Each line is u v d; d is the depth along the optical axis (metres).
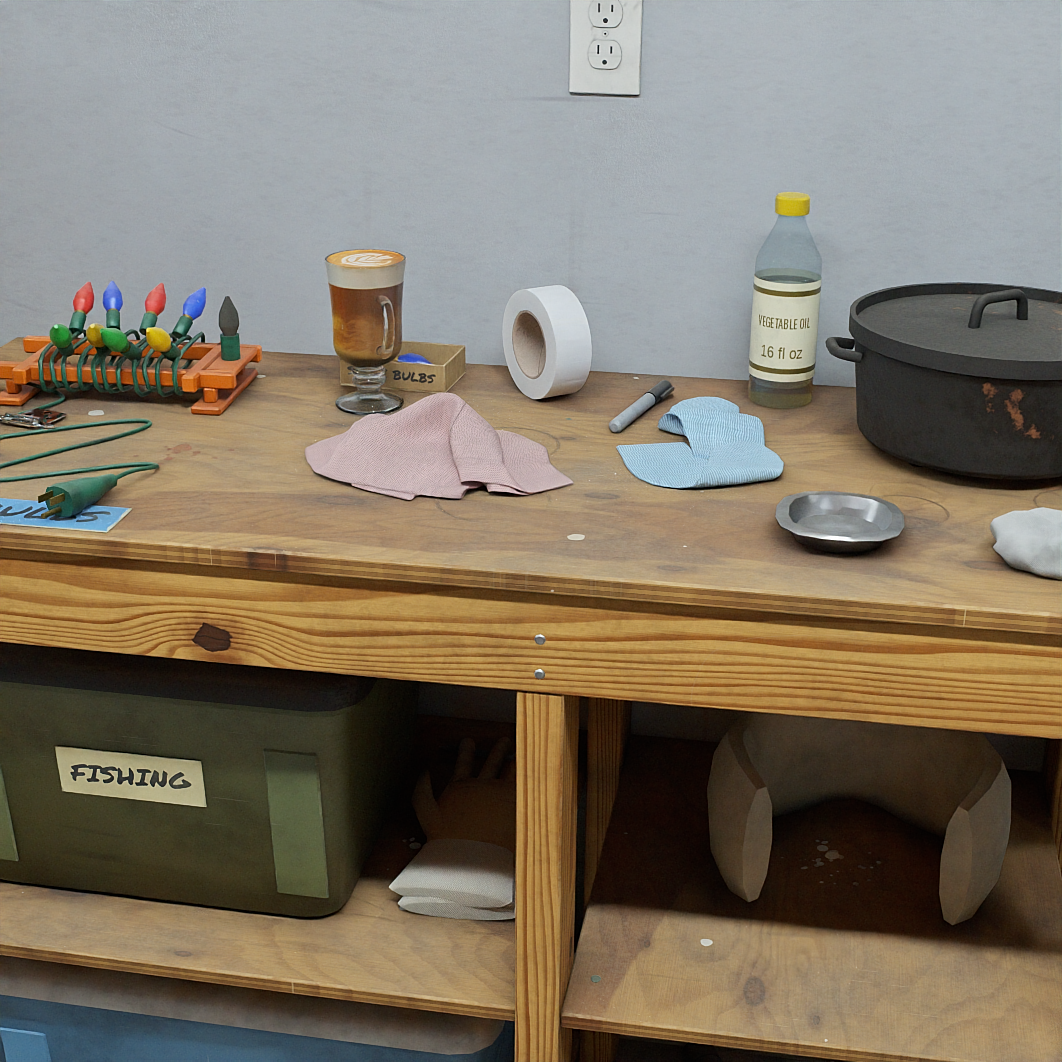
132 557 1.303
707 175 1.627
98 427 1.544
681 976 1.474
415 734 1.871
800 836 1.685
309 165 1.694
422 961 1.490
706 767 1.810
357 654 1.310
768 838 1.542
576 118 1.628
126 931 1.525
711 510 1.366
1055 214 1.583
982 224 1.599
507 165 1.658
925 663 1.228
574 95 1.620
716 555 1.280
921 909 1.569
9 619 1.356
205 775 1.482
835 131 1.590
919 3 1.532
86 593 1.333
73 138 1.727
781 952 1.507
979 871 1.501
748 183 1.623
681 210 1.645
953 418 1.387
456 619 1.283
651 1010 1.430
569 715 1.337
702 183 1.631
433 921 1.546
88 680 1.438
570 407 1.611
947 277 1.624
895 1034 1.402
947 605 1.201
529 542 1.300
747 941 1.522
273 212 1.720
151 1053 1.604
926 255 1.620
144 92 1.694
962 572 1.254
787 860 1.645
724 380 1.697
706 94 1.598
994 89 1.549
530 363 1.648
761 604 1.225
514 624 1.276
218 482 1.415
